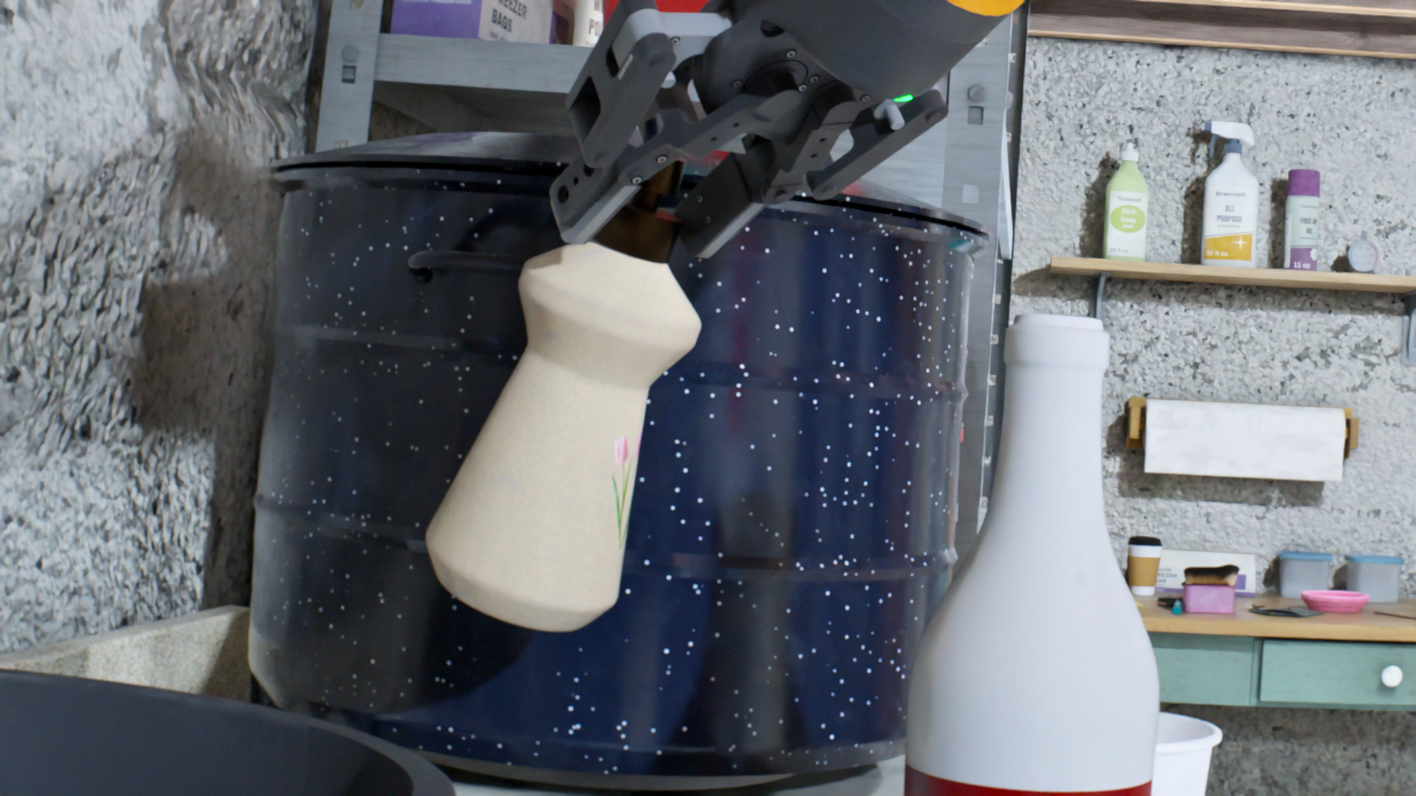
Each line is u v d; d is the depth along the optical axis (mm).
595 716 772
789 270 832
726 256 818
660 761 780
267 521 850
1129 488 3829
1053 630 601
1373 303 3893
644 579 786
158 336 1087
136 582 1065
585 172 653
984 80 1291
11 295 911
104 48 995
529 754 769
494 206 805
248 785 365
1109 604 614
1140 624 625
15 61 896
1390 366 3871
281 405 851
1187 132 3948
